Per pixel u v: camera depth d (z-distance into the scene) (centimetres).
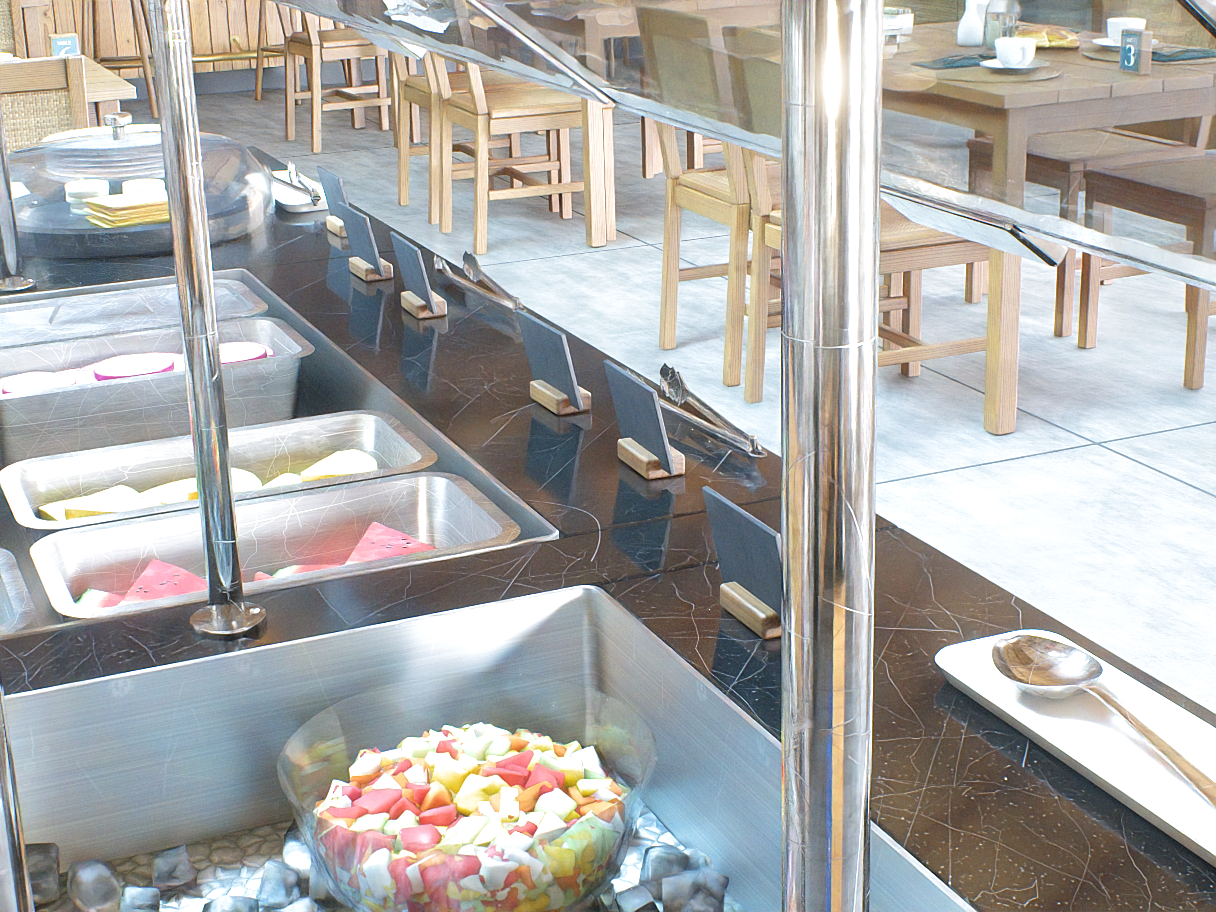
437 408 163.4
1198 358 449.8
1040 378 464.6
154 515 142.0
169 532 141.5
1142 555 355.7
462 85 657.3
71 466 155.9
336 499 146.0
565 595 124.4
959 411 441.9
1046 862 91.2
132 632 120.5
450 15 600.4
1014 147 403.5
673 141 483.3
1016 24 508.5
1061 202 489.8
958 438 423.5
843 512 44.4
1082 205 655.4
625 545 131.9
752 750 106.0
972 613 119.1
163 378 178.9
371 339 185.5
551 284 571.8
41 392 173.7
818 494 44.3
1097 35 484.9
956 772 99.8
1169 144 505.0
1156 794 96.0
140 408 179.2
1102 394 450.8
